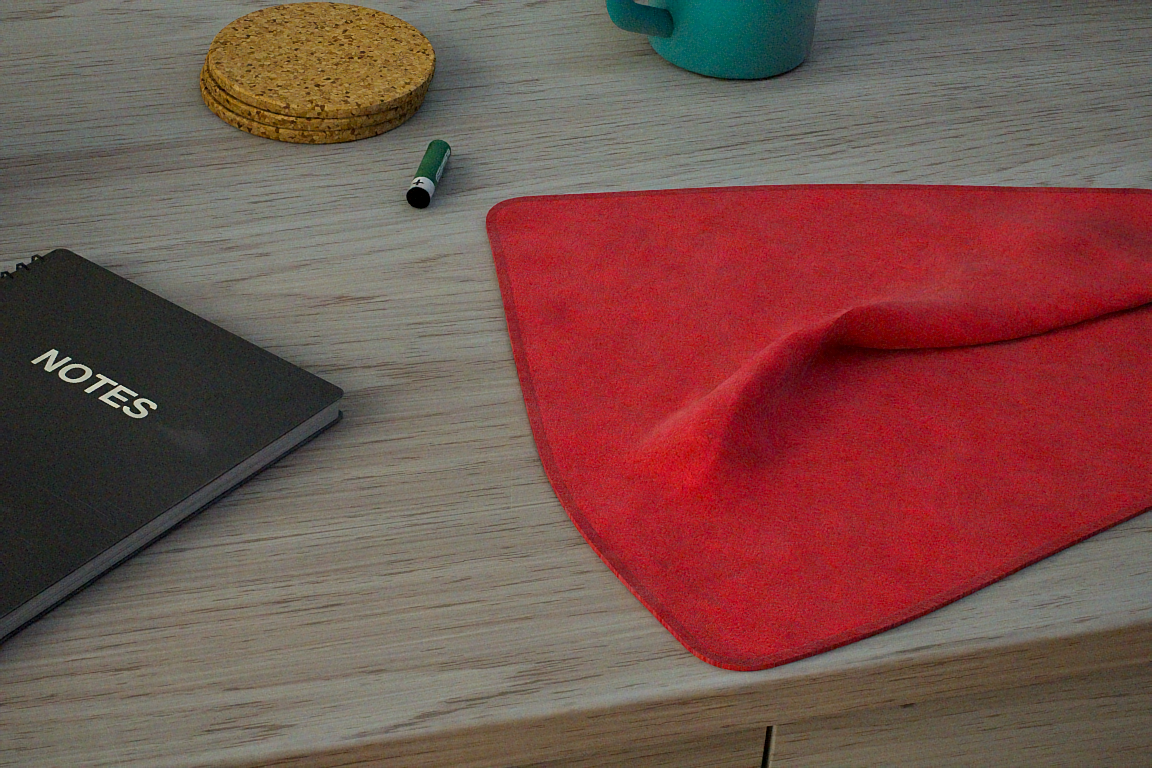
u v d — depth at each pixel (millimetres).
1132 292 1100
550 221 1133
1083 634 943
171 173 1150
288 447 991
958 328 1066
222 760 860
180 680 887
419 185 1135
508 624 922
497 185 1159
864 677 922
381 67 1201
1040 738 985
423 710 883
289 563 941
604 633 921
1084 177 1198
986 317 1074
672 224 1138
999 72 1275
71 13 1263
